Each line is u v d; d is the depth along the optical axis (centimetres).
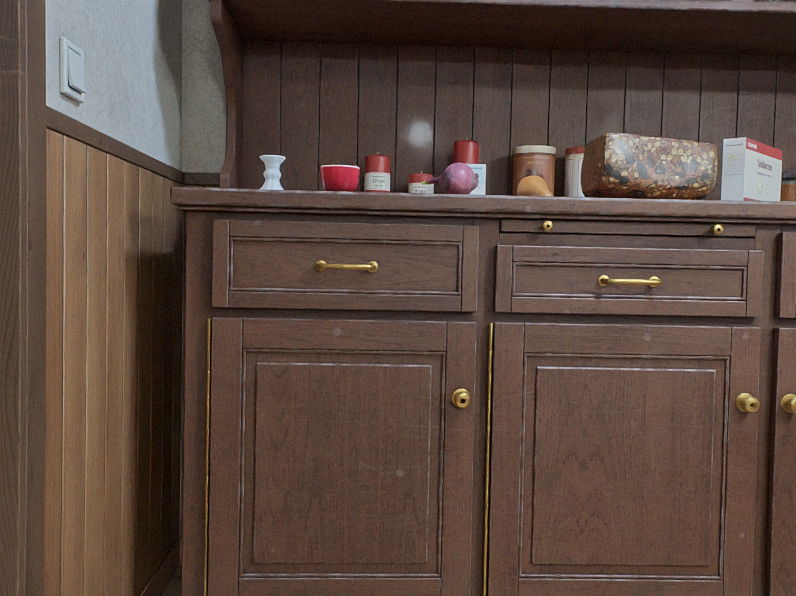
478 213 145.3
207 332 144.6
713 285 148.7
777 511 150.4
